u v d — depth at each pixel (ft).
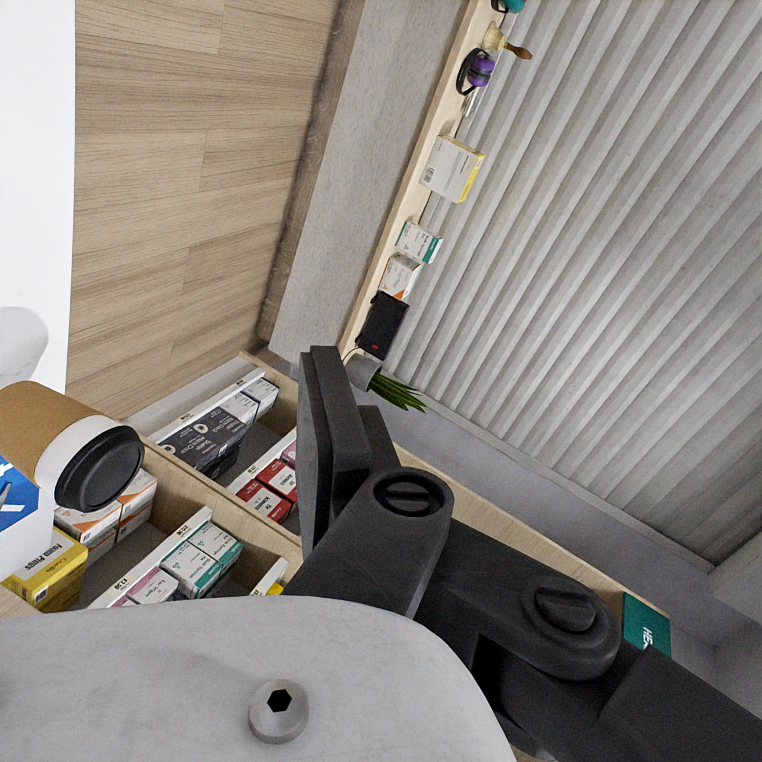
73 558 5.267
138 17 4.164
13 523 1.721
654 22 5.910
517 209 7.081
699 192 6.339
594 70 6.243
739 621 8.413
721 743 0.185
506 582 0.222
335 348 0.347
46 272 1.317
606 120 6.351
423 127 6.083
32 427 1.263
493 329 7.830
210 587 5.964
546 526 9.074
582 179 6.659
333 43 6.354
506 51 6.450
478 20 5.688
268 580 5.775
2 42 1.009
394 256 7.279
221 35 4.909
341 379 0.309
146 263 5.515
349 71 6.270
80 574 5.536
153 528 6.755
